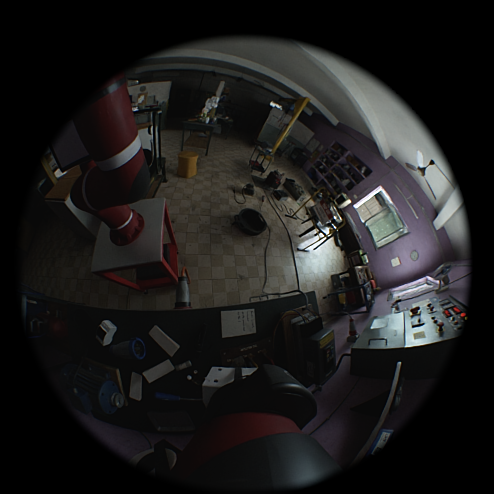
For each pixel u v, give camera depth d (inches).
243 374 5.41
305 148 159.92
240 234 63.68
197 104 114.14
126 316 11.45
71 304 6.35
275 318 20.17
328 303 73.36
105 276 14.74
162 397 8.21
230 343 15.95
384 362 8.63
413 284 40.68
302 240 84.92
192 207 58.33
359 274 72.18
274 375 2.84
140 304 34.76
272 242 70.86
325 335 15.31
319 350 13.87
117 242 14.61
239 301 50.61
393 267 69.13
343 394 10.35
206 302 45.32
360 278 70.07
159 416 6.56
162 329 13.14
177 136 87.06
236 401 2.20
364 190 89.86
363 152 68.76
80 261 24.67
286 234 79.32
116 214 11.16
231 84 75.95
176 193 57.62
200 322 15.57
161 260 17.95
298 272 70.77
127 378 7.70
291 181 104.75
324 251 94.28
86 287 24.28
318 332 17.39
